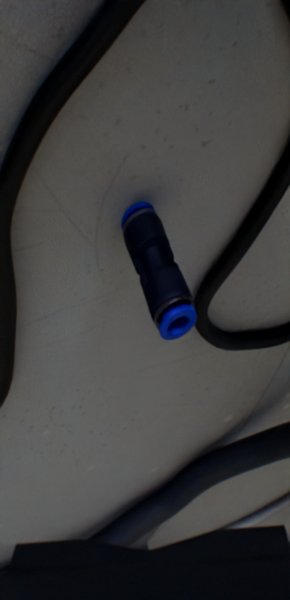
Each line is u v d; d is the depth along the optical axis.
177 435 0.295
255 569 0.056
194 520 0.411
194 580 0.056
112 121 0.144
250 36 0.143
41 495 0.279
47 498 0.285
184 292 0.151
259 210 0.185
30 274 0.170
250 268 0.215
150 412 0.264
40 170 0.145
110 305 0.196
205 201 0.179
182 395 0.265
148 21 0.129
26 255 0.164
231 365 0.264
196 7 0.131
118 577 0.057
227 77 0.149
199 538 0.062
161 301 0.150
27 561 0.061
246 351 0.260
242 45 0.144
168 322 0.149
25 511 0.285
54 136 0.140
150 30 0.131
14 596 0.056
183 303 0.153
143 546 0.397
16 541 0.307
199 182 0.172
